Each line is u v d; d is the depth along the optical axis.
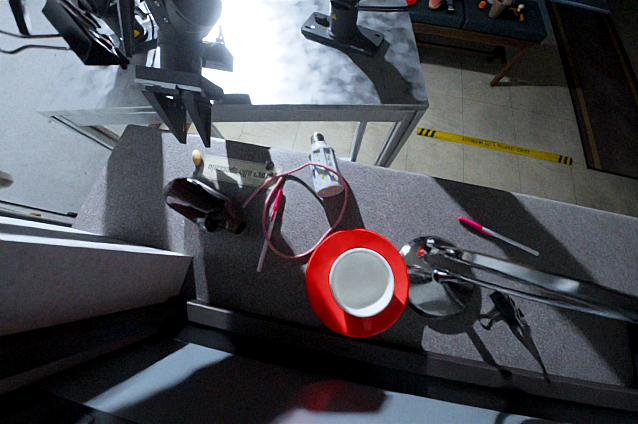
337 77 0.416
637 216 1.401
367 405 0.223
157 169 0.379
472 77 1.761
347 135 1.572
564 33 1.963
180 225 0.349
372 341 0.289
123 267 0.218
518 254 0.338
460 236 0.346
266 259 0.334
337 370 0.273
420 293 0.307
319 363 0.276
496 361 0.293
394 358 0.273
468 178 1.475
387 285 0.283
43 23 0.867
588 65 1.834
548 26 1.994
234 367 0.244
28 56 0.848
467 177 1.477
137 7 0.256
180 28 0.245
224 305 0.313
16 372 0.124
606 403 0.255
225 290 0.319
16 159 0.883
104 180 0.373
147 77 0.276
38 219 0.301
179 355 0.242
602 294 0.091
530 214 0.358
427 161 1.512
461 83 1.739
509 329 0.305
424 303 0.304
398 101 0.399
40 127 0.942
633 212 1.410
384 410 0.219
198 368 0.225
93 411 0.267
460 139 1.570
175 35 0.259
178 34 0.266
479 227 0.343
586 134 1.599
